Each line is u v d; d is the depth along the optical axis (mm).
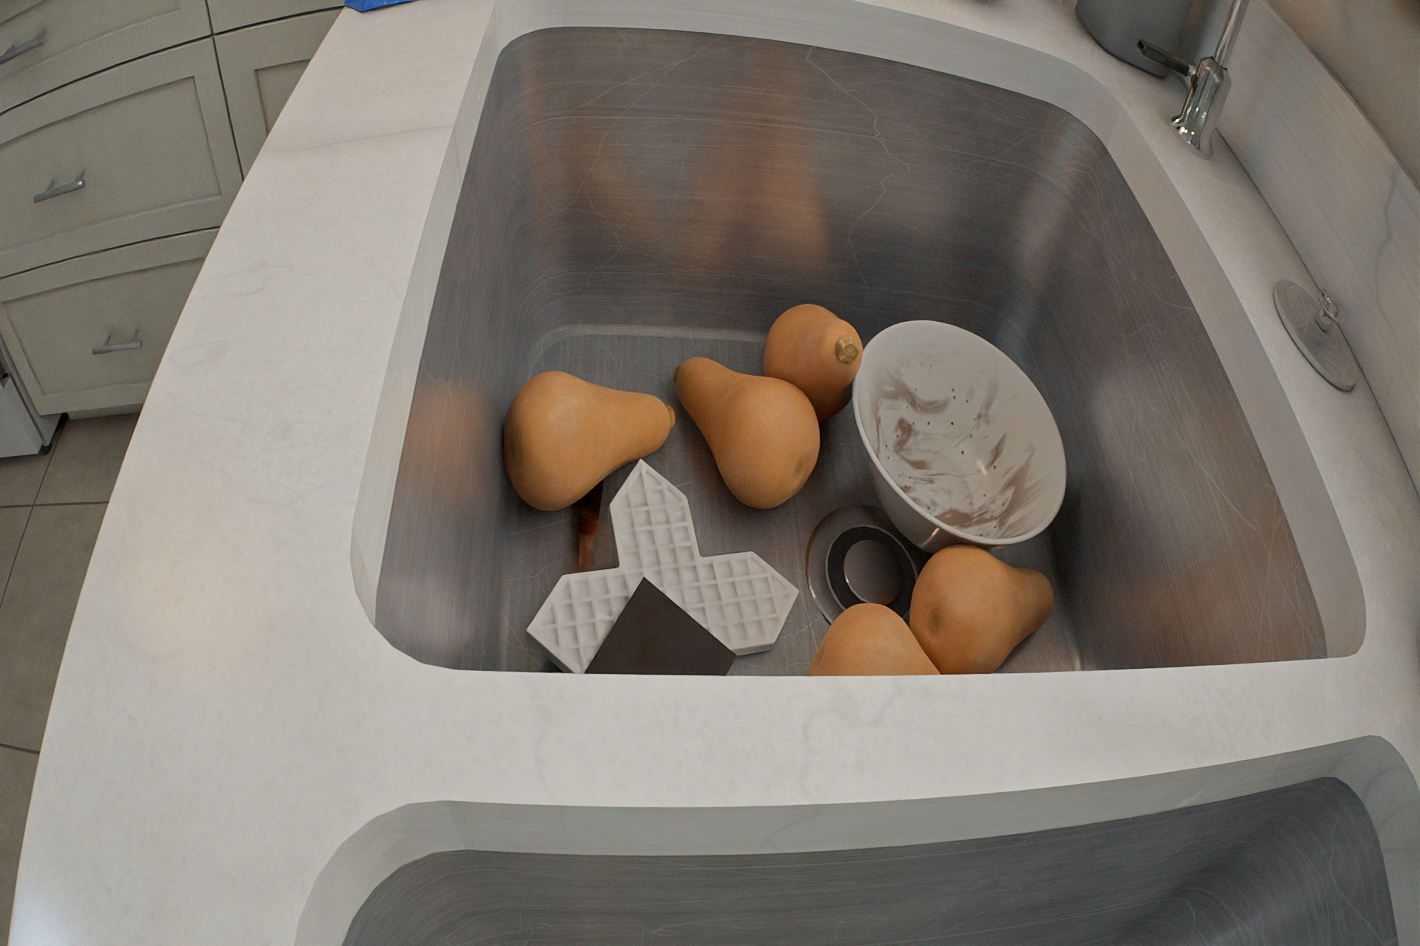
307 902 162
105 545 198
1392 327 285
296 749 178
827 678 200
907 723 196
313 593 199
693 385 521
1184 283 364
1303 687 212
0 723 1044
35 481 1295
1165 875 287
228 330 242
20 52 688
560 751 186
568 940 271
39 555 1214
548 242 523
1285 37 333
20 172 866
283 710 183
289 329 244
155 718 176
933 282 559
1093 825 229
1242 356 319
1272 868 276
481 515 415
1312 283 350
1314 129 326
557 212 511
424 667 192
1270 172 377
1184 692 207
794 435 469
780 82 453
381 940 213
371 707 186
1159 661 397
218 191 1000
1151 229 395
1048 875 259
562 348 571
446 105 314
